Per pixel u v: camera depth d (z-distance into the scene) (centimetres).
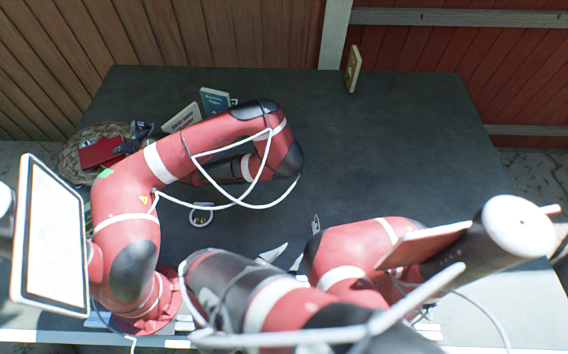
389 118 136.5
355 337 17.9
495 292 93.8
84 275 52.2
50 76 179.3
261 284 29.7
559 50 160.3
